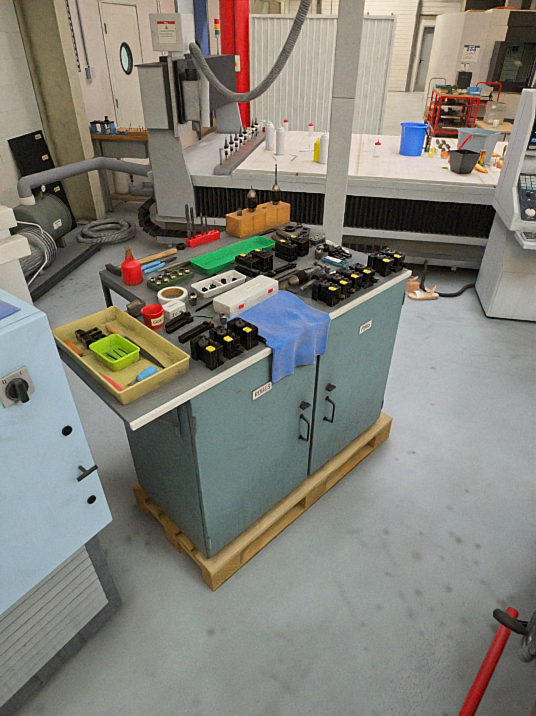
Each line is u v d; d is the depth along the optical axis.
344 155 2.467
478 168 3.926
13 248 1.065
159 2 6.051
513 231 3.176
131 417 1.133
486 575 1.816
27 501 1.052
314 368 1.629
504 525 2.003
